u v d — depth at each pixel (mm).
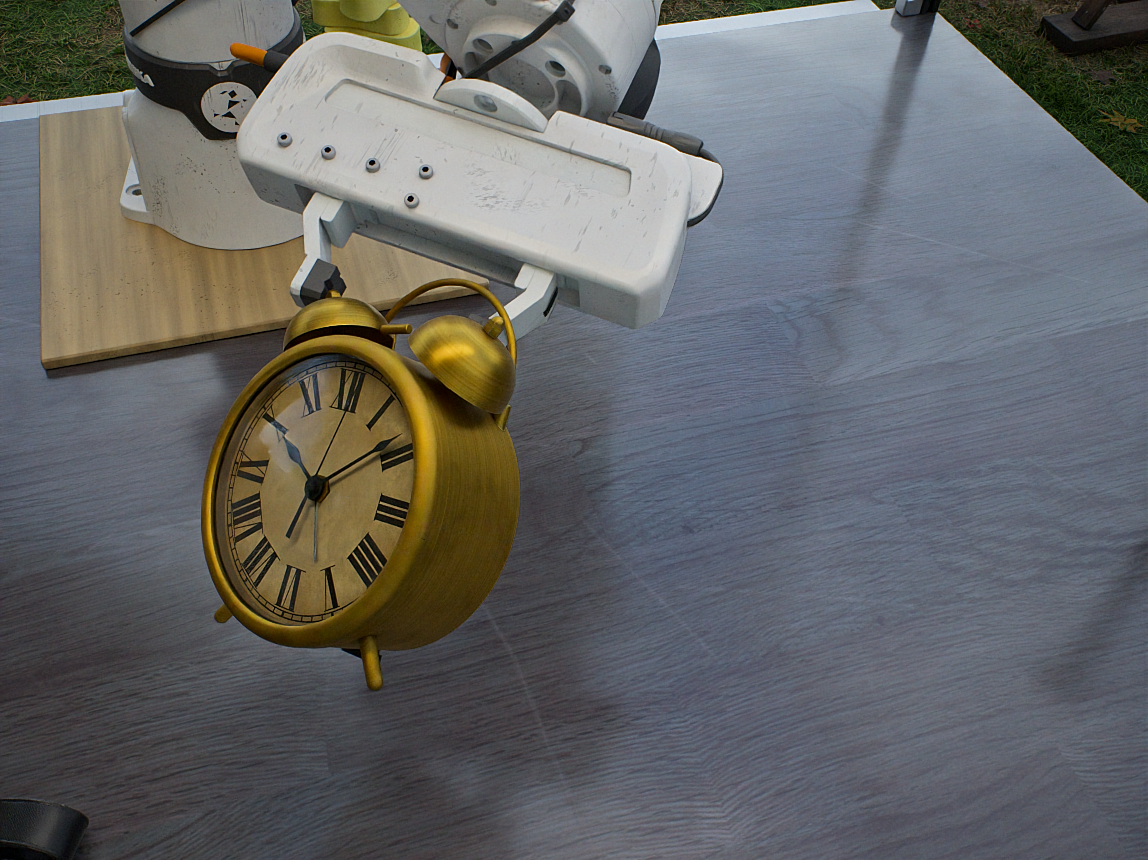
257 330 766
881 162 938
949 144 960
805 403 742
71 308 765
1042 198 911
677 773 561
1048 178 930
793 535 666
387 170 469
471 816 542
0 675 585
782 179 916
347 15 2081
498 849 531
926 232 874
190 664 593
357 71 489
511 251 453
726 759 567
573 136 471
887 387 755
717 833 541
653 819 544
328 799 545
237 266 801
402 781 553
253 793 546
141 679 586
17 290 789
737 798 553
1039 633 625
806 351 776
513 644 608
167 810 539
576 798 550
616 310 460
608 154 466
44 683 583
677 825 543
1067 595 644
